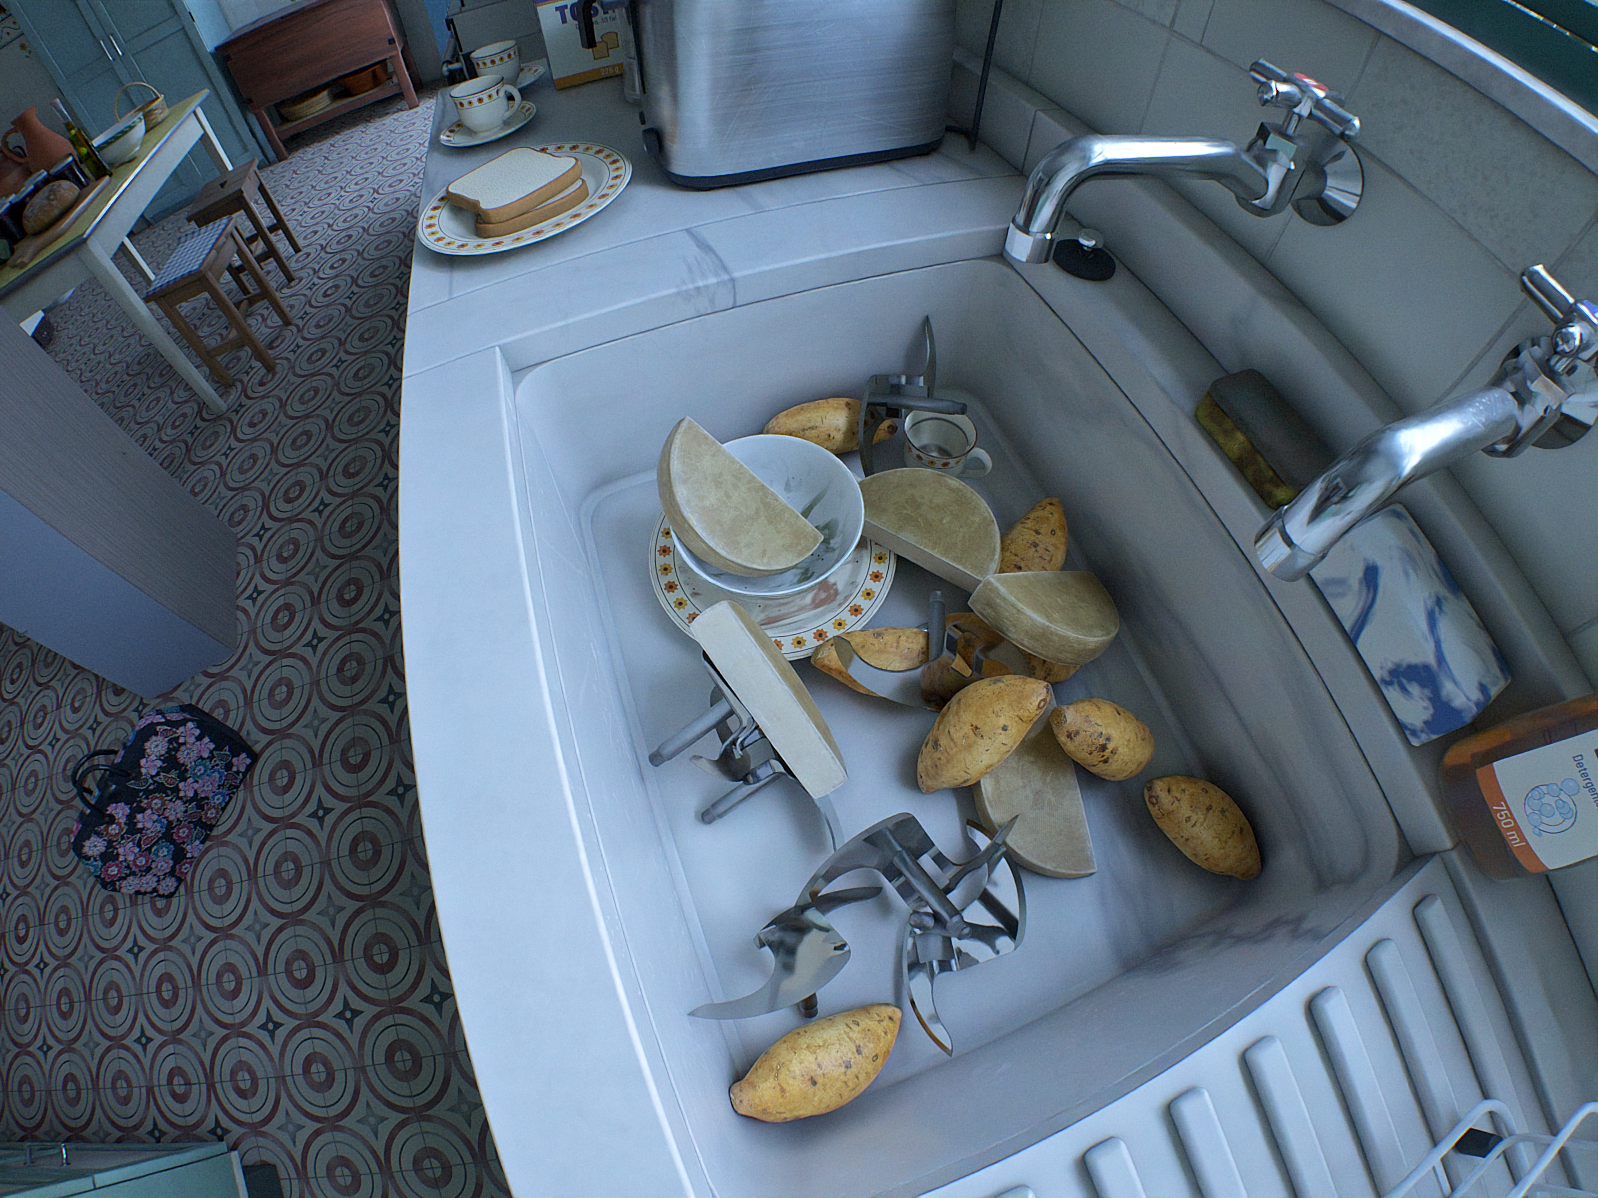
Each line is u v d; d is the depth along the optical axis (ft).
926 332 1.736
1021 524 1.598
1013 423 1.845
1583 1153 0.436
